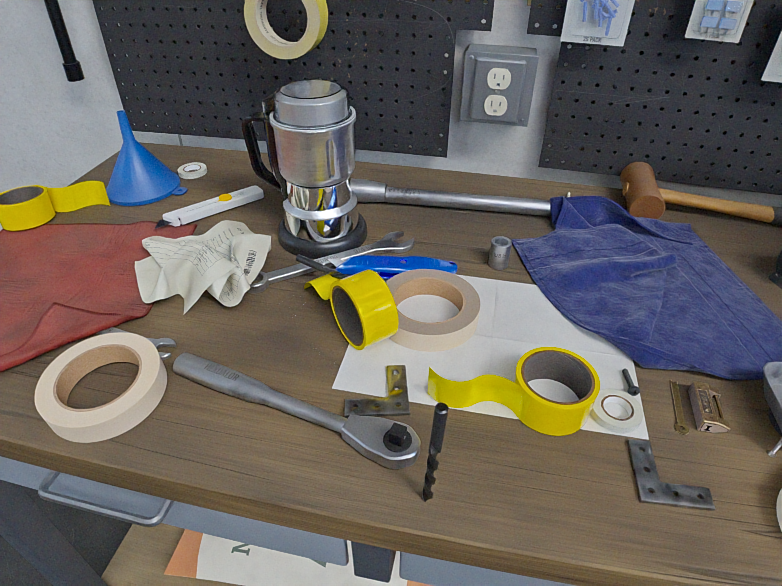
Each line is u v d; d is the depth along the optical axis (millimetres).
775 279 640
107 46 862
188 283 595
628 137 785
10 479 604
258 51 819
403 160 914
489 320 578
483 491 416
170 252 632
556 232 703
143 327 564
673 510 401
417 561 500
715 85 712
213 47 829
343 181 641
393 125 852
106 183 834
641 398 492
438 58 771
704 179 799
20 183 1133
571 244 677
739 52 680
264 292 614
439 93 804
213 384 483
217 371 487
